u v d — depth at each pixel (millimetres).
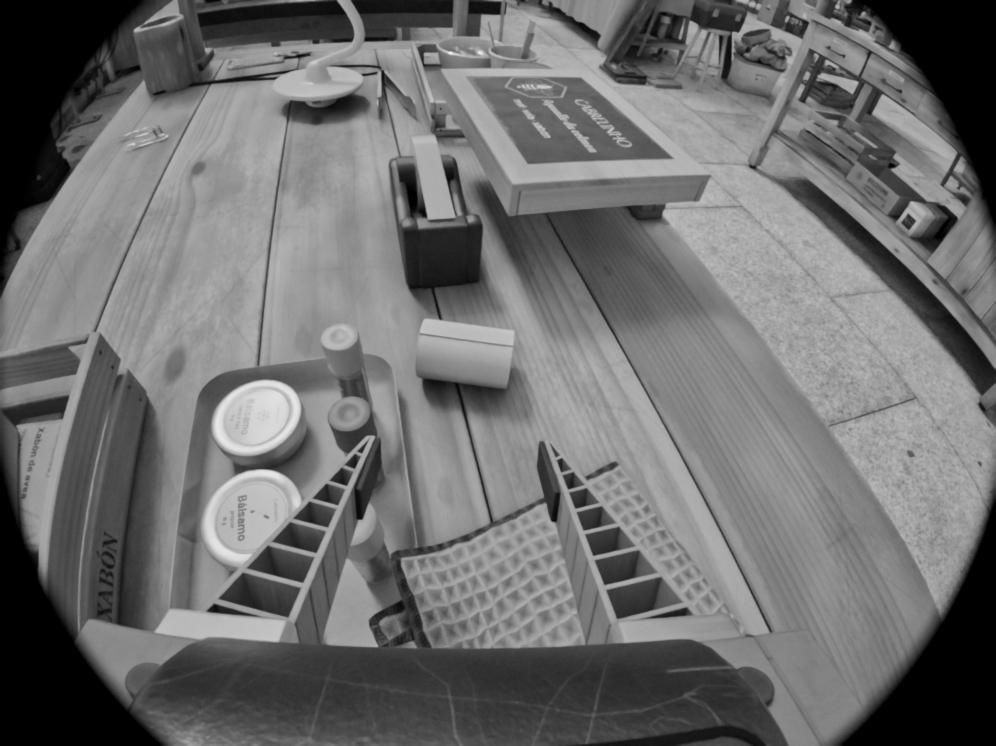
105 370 212
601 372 308
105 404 208
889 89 1539
